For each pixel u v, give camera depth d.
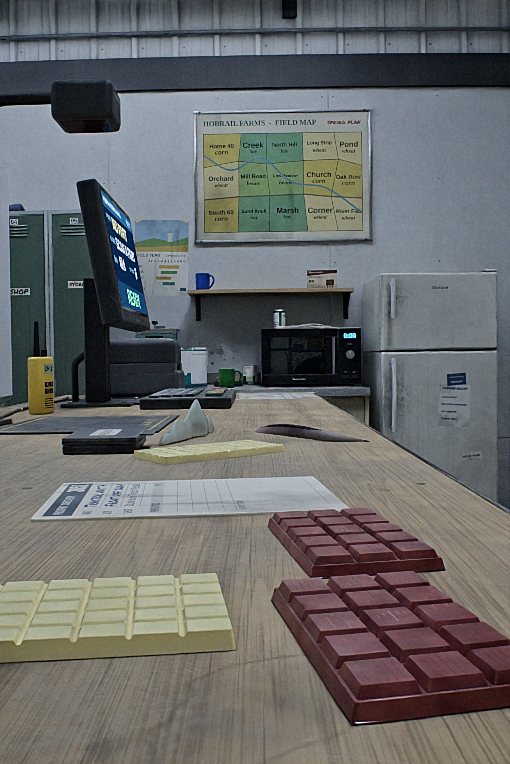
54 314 3.595
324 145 4.009
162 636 0.262
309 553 0.365
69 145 4.039
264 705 0.222
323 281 3.891
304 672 0.245
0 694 0.230
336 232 4.024
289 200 4.021
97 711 0.219
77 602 0.296
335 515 0.444
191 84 3.998
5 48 4.026
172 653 0.262
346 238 4.018
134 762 0.190
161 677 0.243
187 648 0.263
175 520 0.482
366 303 3.883
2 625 0.270
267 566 0.373
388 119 4.012
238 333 4.061
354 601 0.286
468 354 3.421
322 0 3.995
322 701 0.224
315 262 4.043
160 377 2.004
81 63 4.002
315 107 4.015
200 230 4.033
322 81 3.988
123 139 4.034
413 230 4.030
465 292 3.412
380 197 4.026
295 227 4.026
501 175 4.013
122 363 2.006
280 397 1.931
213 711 0.218
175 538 0.433
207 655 0.261
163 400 1.541
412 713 0.211
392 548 0.371
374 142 4.017
